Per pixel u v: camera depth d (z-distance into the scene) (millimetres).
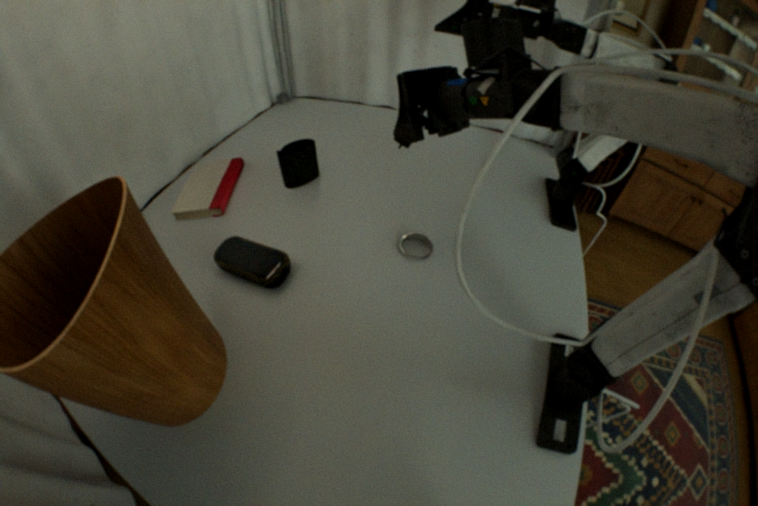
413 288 525
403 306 501
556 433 341
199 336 340
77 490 174
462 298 511
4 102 237
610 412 995
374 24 812
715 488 585
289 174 675
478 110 323
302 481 318
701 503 569
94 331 170
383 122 947
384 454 347
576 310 488
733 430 743
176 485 288
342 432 366
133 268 214
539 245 594
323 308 496
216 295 506
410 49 846
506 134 219
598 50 351
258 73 932
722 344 1104
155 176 697
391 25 807
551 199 675
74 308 294
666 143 155
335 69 986
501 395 396
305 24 884
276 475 320
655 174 1378
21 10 183
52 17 252
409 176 742
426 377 420
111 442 306
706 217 1326
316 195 690
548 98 230
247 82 905
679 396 969
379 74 951
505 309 495
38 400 267
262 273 498
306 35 918
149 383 246
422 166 773
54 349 137
